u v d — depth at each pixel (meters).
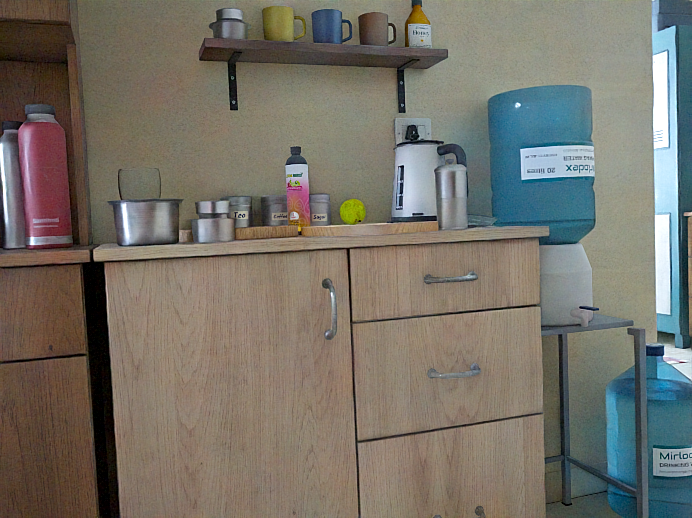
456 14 1.828
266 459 1.238
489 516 1.403
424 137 1.799
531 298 1.414
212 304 1.194
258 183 1.667
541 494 1.444
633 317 2.071
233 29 1.520
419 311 1.329
